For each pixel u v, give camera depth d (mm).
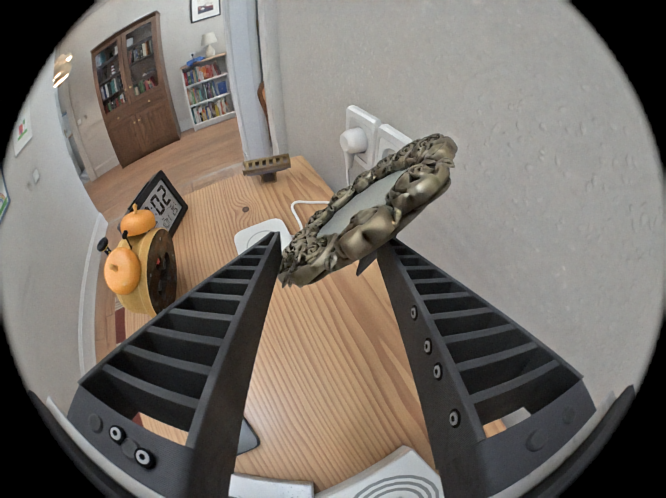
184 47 1898
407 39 172
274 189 441
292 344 266
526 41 74
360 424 206
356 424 206
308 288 313
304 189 439
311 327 280
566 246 118
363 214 72
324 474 167
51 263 677
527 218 150
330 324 282
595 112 55
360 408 218
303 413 214
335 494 131
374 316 288
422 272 74
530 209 144
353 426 205
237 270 72
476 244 215
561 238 122
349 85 299
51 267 670
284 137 666
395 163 121
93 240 1313
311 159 554
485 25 95
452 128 187
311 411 216
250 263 80
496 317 51
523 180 142
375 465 167
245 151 1746
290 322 283
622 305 62
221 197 431
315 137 483
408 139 244
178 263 335
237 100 1352
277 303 299
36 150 418
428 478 134
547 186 122
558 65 63
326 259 78
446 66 155
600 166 70
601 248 85
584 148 79
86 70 1044
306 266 82
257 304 66
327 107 384
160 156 2352
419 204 66
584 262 103
